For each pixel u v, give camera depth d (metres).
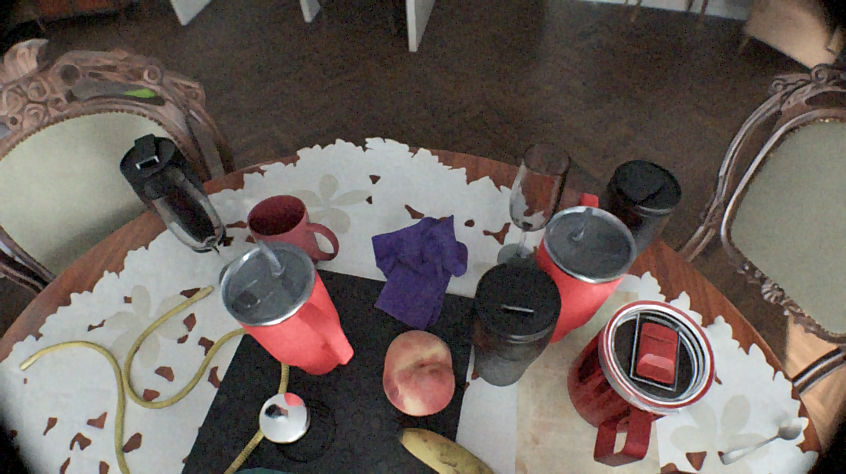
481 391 0.497
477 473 0.408
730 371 0.491
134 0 3.202
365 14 2.715
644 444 0.349
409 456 0.452
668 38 2.445
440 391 0.429
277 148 1.926
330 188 0.710
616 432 0.440
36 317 0.572
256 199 0.701
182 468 0.448
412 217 0.666
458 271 0.583
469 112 2.034
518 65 2.273
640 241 0.462
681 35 2.471
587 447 0.451
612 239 0.382
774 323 1.301
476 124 1.977
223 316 0.569
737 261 0.809
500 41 2.436
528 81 2.177
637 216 0.434
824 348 1.225
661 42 2.414
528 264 0.379
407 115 2.037
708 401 0.471
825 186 0.624
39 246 0.687
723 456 0.429
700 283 0.572
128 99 0.648
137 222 0.682
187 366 0.525
